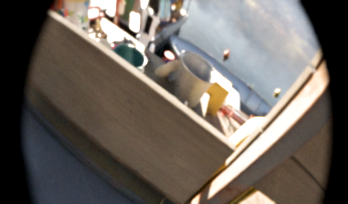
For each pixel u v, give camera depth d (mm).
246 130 414
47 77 433
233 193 388
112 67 313
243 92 4231
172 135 356
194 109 840
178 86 769
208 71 813
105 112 407
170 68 779
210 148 333
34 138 444
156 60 942
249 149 344
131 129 403
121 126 413
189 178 424
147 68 856
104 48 308
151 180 514
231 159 401
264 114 4218
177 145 369
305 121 222
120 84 331
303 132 232
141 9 3008
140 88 316
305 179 337
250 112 4352
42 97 521
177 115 318
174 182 465
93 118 446
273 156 282
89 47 306
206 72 823
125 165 527
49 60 383
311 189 345
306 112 214
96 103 401
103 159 598
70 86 407
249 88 4151
